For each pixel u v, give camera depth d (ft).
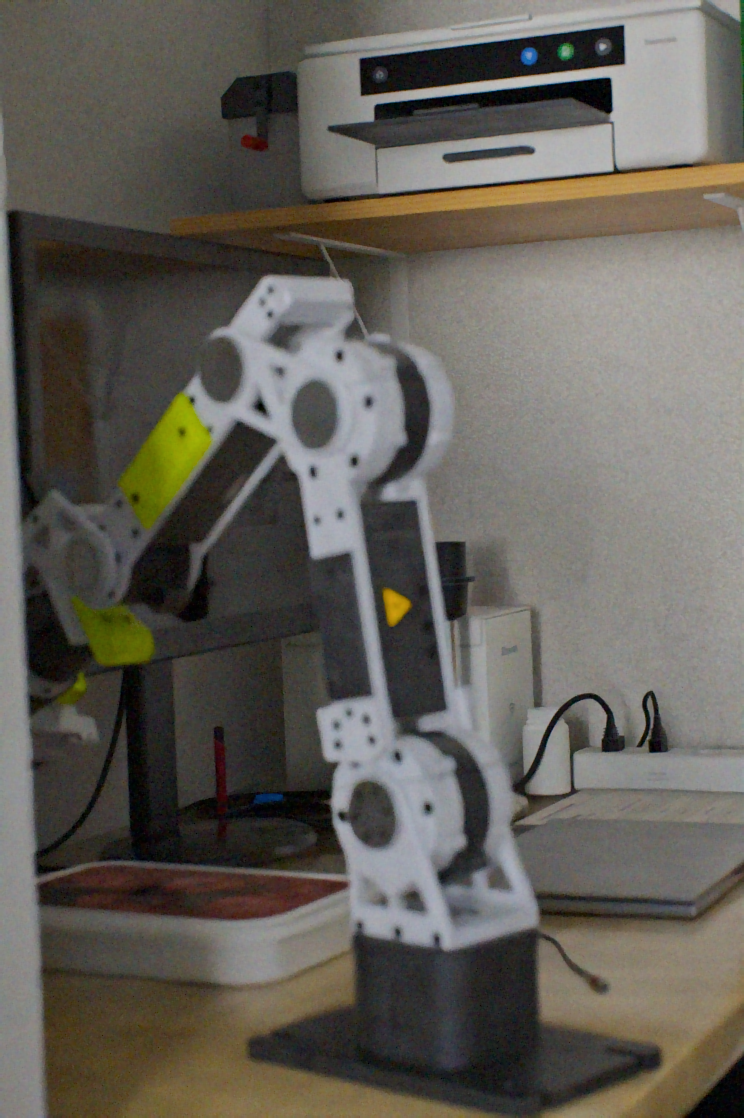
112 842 6.335
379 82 6.548
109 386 5.818
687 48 6.154
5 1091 3.323
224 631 6.369
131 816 6.342
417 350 4.059
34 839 6.473
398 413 3.931
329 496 3.997
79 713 6.713
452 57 6.449
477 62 6.417
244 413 4.118
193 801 7.361
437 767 3.867
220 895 4.955
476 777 3.938
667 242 7.389
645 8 6.239
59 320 5.598
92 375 5.740
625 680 7.540
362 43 6.615
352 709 3.954
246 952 4.628
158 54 7.238
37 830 6.488
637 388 7.463
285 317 4.106
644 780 7.091
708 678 7.413
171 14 7.323
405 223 6.829
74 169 6.745
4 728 3.337
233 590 6.441
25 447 5.453
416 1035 3.872
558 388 7.584
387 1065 3.871
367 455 3.920
